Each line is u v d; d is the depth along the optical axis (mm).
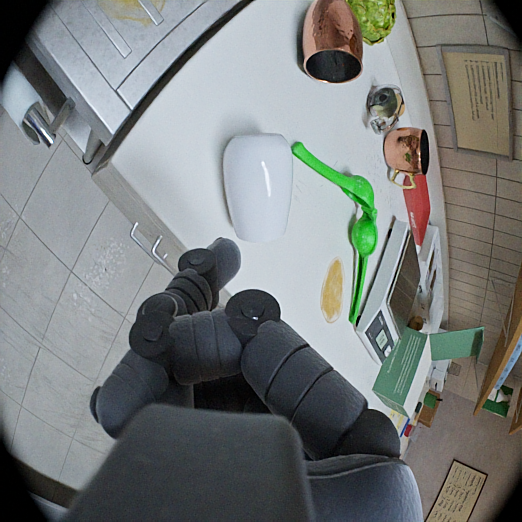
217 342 101
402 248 596
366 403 81
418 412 1396
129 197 469
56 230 805
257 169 258
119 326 1050
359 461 63
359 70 341
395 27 492
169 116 254
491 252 782
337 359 562
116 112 230
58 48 166
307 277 445
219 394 117
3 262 645
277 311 110
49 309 815
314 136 405
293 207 398
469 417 1872
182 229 288
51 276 811
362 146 503
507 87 381
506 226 655
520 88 359
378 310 559
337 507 52
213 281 160
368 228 470
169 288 141
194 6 263
